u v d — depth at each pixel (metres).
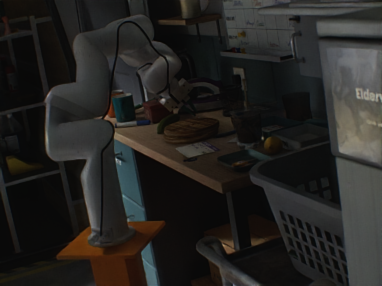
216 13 2.735
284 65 2.355
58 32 3.872
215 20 2.759
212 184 1.786
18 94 4.394
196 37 2.967
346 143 0.769
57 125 1.749
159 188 2.520
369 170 0.752
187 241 2.596
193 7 2.677
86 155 1.729
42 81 3.898
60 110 1.768
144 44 1.923
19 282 3.556
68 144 1.720
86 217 4.197
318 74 2.031
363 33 0.699
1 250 4.063
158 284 2.595
